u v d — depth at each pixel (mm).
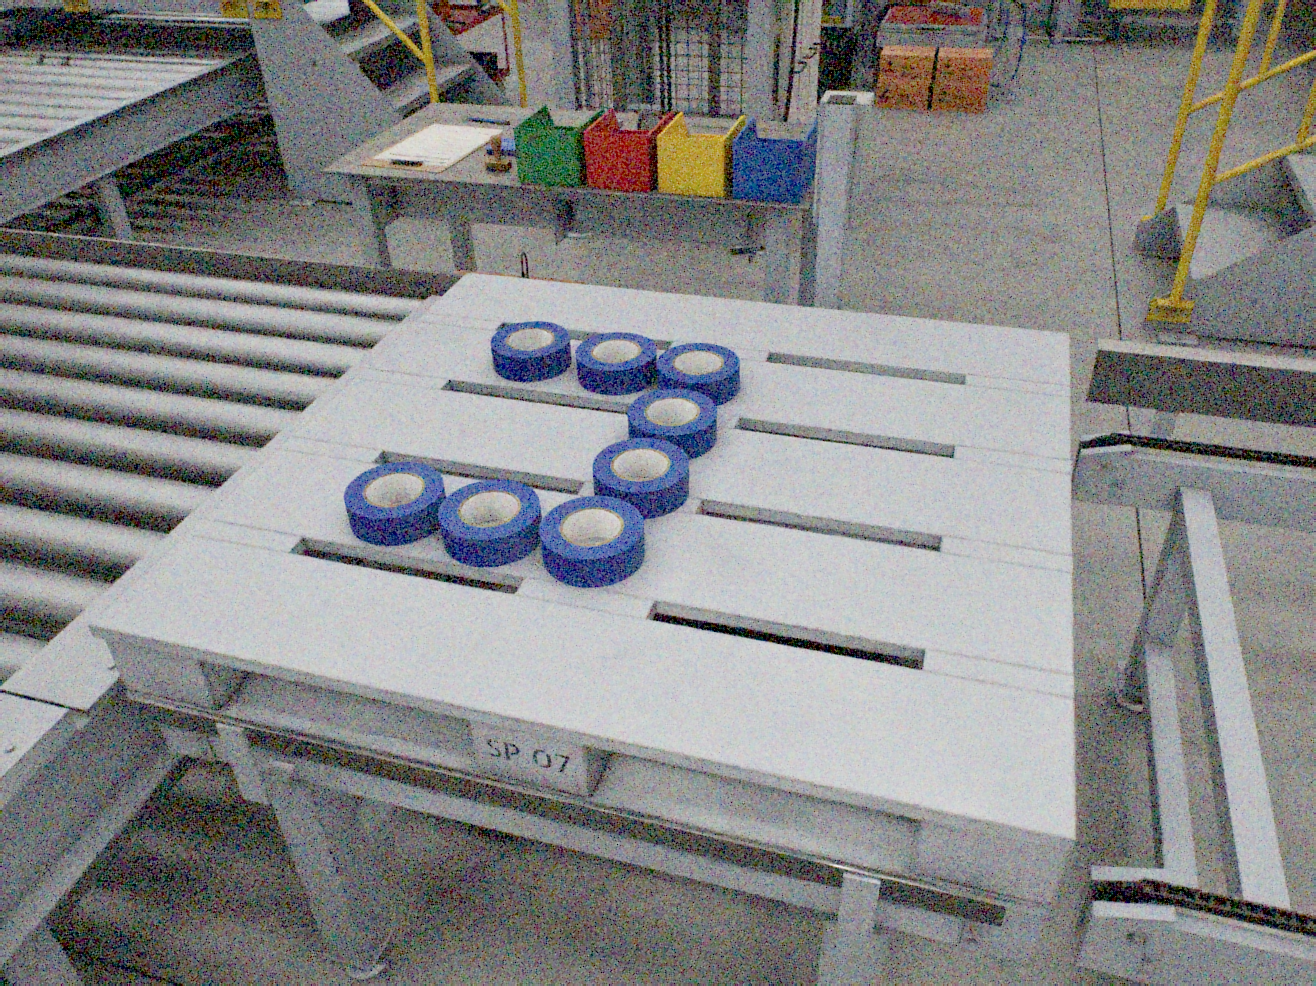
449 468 1658
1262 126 5304
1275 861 1276
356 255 4346
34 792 1465
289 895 1923
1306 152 3734
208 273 2734
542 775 1275
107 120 4075
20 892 1467
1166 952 1186
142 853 2008
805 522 1511
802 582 1385
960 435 1659
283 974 1800
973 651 1272
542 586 1397
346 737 1366
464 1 8573
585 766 1241
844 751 1154
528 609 1360
